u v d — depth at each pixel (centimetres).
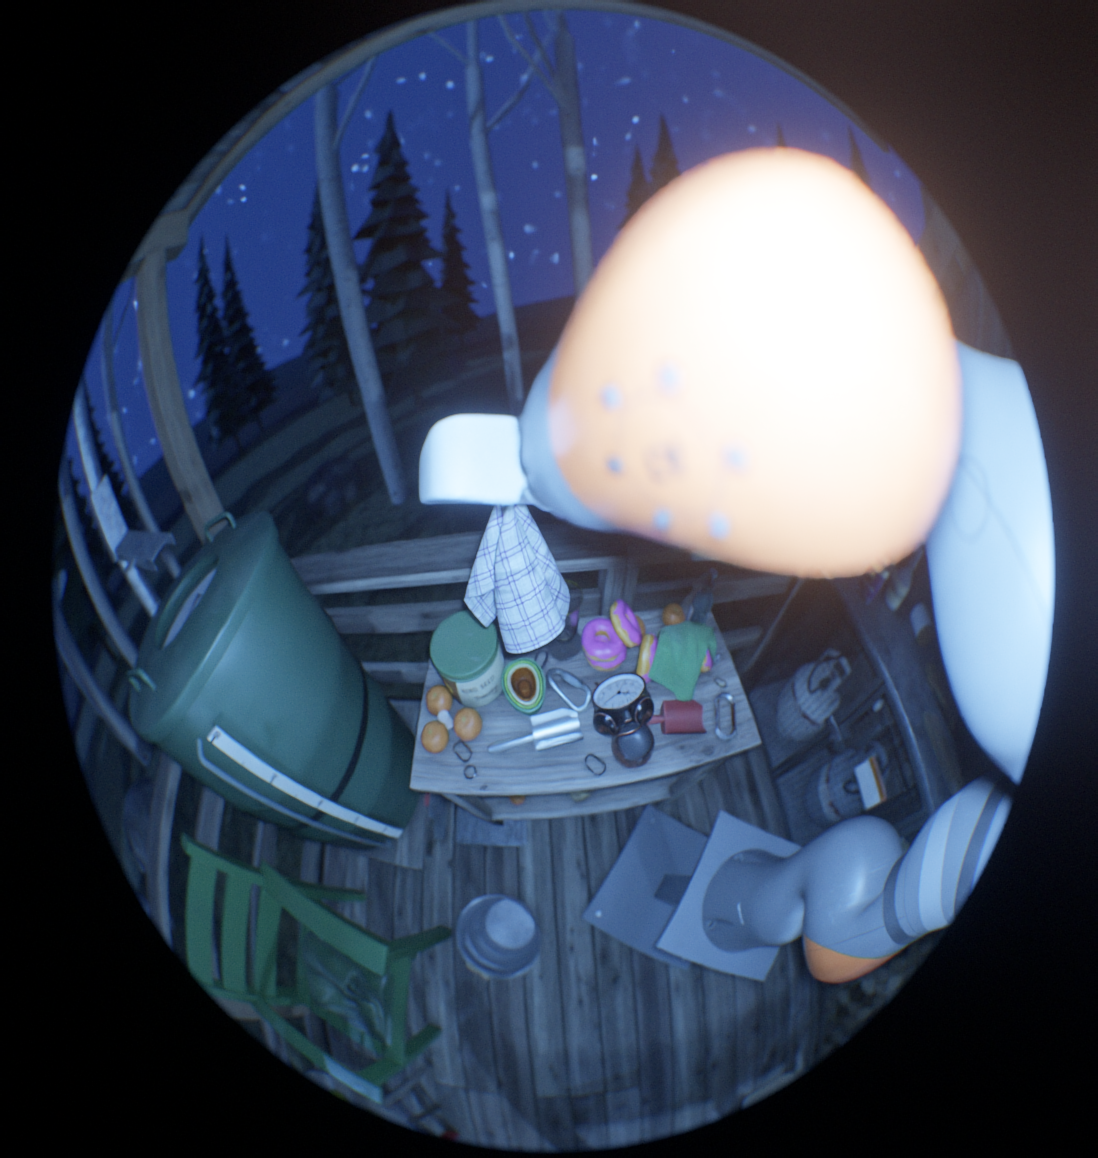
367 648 173.5
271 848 55.3
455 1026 41.0
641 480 8.9
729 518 7.1
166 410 28.0
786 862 28.8
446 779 53.6
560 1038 40.2
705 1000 43.2
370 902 76.8
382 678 110.6
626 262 5.3
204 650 23.5
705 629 64.0
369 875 85.7
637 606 91.4
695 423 6.0
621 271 5.6
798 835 83.2
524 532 35.3
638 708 51.2
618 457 9.1
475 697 61.8
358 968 34.3
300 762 41.0
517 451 20.7
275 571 43.0
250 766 29.2
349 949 32.2
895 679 47.1
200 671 22.0
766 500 5.8
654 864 92.0
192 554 293.4
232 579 32.6
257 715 32.8
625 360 6.6
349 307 167.7
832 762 81.3
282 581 44.6
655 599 90.1
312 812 44.5
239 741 28.7
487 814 87.4
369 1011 24.3
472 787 52.8
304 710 43.9
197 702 21.8
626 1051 31.7
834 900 13.5
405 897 82.1
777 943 20.5
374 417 234.8
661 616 79.3
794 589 89.7
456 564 72.2
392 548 78.2
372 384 217.7
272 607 39.6
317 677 49.6
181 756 18.2
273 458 551.3
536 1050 35.2
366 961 31.3
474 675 57.1
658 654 60.1
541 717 60.0
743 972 25.2
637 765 50.8
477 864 96.4
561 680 68.8
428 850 82.4
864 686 88.7
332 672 55.4
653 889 84.7
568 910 83.1
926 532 6.4
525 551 34.9
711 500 7.1
